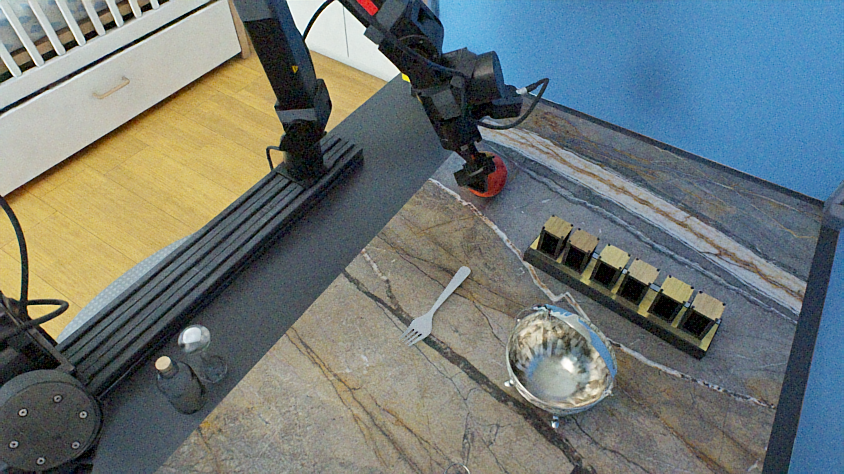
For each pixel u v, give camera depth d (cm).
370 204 88.8
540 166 94.9
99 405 46.1
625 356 71.9
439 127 76.9
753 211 89.1
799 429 66.0
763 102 86.1
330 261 81.2
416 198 89.4
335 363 70.4
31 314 157.1
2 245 172.6
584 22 93.4
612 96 99.5
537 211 88.1
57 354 47.6
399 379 69.2
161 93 212.3
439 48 67.7
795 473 61.6
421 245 83.2
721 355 72.4
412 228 85.3
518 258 81.9
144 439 64.2
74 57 180.8
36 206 183.3
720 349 72.9
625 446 64.5
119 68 193.7
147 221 180.1
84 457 46.2
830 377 64.9
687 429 65.9
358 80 232.8
